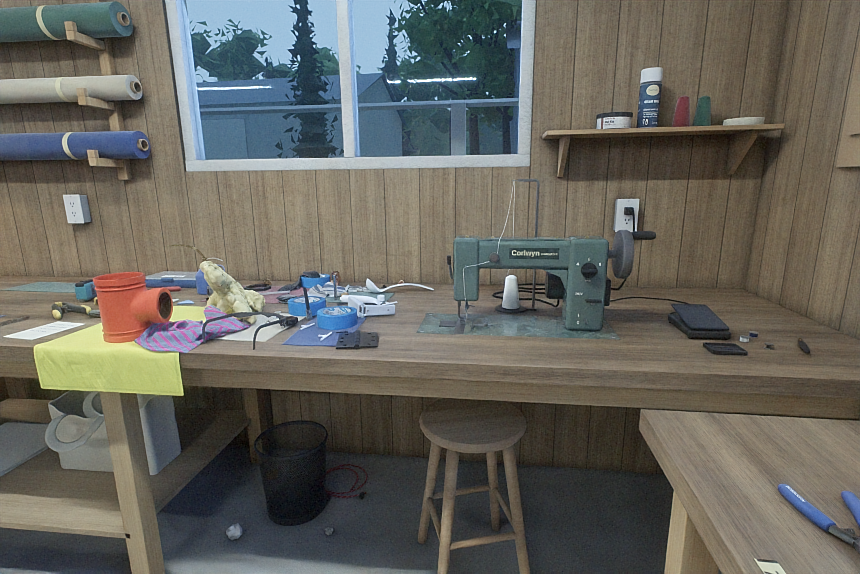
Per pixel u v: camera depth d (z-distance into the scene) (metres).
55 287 1.917
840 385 0.970
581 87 1.695
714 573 0.785
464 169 1.815
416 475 1.995
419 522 1.722
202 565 1.543
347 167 1.883
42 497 1.546
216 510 1.800
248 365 1.145
